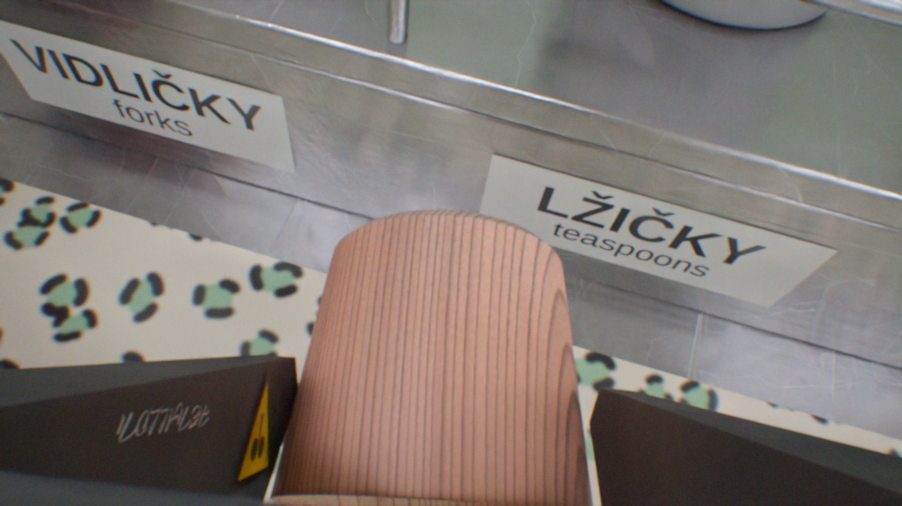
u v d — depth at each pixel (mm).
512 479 98
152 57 227
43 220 262
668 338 263
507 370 107
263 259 262
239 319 248
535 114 200
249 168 271
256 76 220
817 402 255
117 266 255
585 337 260
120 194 274
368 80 207
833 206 198
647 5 220
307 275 260
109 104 259
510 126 208
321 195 274
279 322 249
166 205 274
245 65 217
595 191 222
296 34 199
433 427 99
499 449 100
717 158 194
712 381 256
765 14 211
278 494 107
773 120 198
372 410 102
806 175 190
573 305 267
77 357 235
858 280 224
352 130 231
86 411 50
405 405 101
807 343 268
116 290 250
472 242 117
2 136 284
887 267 214
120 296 249
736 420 81
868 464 53
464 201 249
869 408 256
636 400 97
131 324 243
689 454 75
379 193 261
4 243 255
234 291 254
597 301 269
